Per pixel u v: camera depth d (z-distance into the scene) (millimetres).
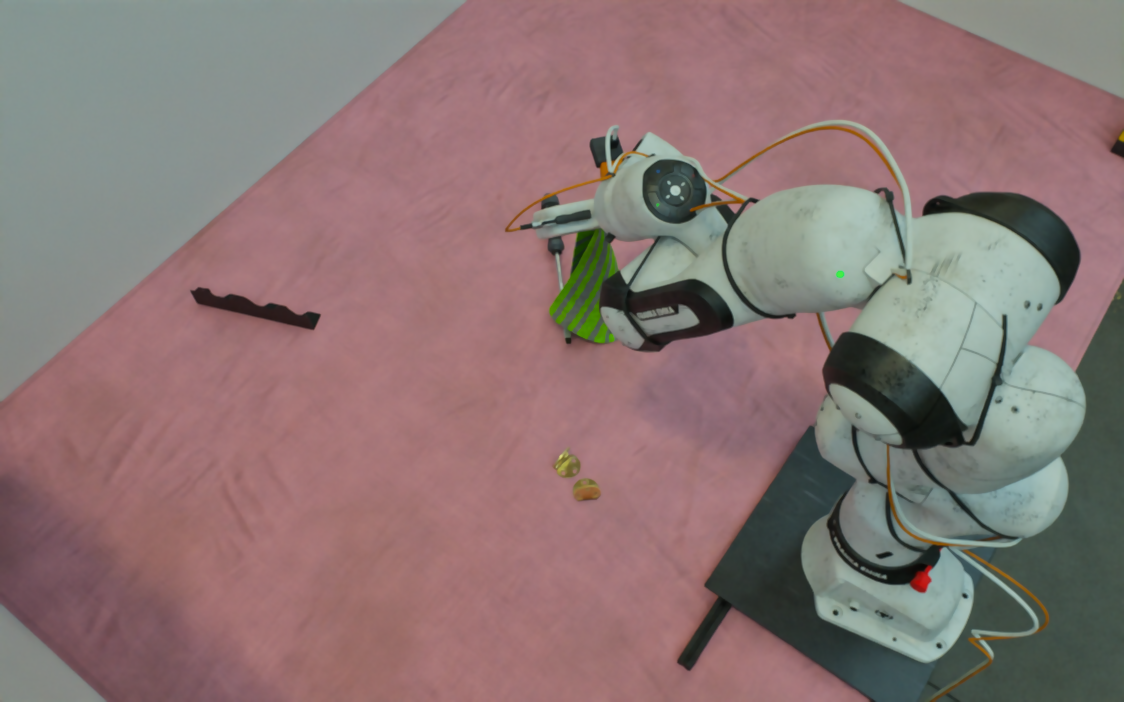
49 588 1325
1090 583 2197
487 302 1570
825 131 1766
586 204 1213
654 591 1325
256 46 1533
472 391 1485
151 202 1519
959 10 1883
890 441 735
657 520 1378
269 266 1606
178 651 1282
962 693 2072
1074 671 2097
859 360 715
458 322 1550
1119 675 2092
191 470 1416
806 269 772
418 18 1844
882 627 1265
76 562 1344
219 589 1325
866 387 708
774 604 1289
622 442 1441
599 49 1875
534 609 1312
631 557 1350
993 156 1735
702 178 1033
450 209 1670
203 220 1638
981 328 700
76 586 1327
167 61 1403
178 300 1571
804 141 1753
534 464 1422
